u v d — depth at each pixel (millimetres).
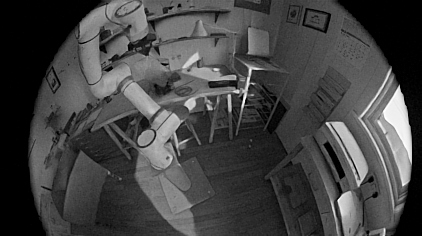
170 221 971
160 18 456
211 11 497
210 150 1395
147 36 210
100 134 841
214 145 1432
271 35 824
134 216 941
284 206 927
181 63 1030
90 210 555
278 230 939
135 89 419
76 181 448
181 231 930
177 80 886
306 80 796
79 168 498
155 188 1131
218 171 1265
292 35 634
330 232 360
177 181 857
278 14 537
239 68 1243
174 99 745
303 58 695
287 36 701
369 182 308
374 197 237
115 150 1141
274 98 1312
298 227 808
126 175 1173
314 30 372
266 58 873
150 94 792
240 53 971
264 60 918
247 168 1292
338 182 424
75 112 754
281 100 1263
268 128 1576
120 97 796
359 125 396
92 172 661
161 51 823
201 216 1021
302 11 298
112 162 1245
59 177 374
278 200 1001
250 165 1311
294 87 994
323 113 735
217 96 888
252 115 1381
